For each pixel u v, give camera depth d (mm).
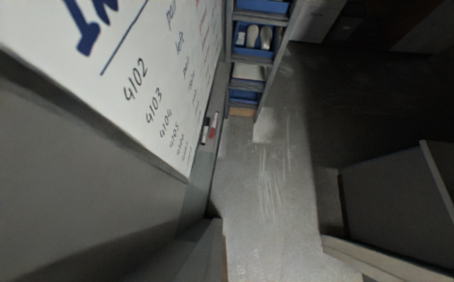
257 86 1454
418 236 994
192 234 713
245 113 1947
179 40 352
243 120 1990
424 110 2155
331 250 1365
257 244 1473
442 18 2073
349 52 2563
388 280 919
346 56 2524
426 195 979
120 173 241
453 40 2282
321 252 1469
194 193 854
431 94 2267
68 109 138
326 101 2159
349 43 2501
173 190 501
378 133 1992
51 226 157
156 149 321
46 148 142
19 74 107
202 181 1076
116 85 192
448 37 2254
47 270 162
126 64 204
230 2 838
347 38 2480
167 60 311
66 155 159
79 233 188
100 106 174
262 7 894
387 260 932
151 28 245
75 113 144
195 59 488
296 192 1672
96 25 158
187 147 547
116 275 272
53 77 129
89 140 181
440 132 2029
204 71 626
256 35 1248
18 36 109
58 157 152
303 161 1810
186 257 426
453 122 2094
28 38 113
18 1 107
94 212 204
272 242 1484
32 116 130
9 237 130
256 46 1229
